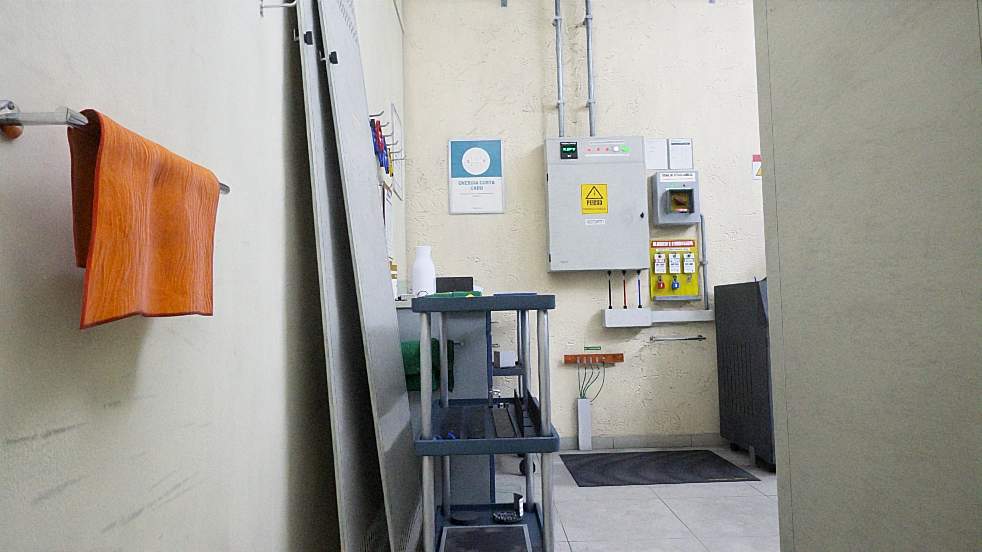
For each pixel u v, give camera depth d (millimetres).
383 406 1564
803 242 964
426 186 3627
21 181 598
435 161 3636
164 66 876
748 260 3621
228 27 1104
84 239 629
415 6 3689
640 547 2078
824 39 893
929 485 702
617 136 3503
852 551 854
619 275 3608
